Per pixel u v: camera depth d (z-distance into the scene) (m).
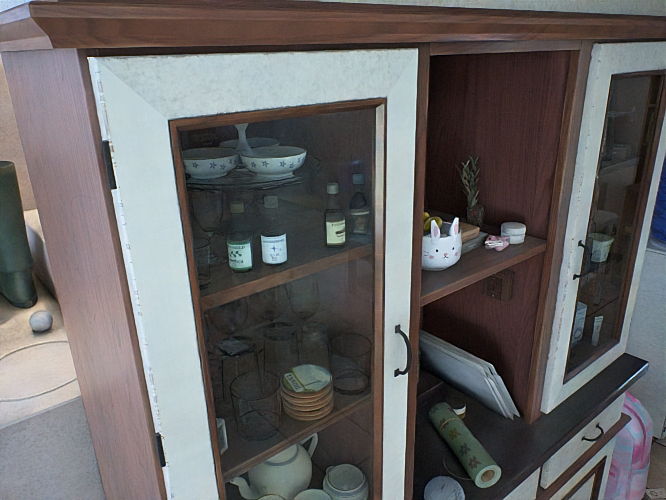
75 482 1.065
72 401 1.016
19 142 1.509
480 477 1.179
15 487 0.990
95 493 1.101
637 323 2.513
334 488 1.071
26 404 0.984
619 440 2.145
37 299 1.390
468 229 1.181
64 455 1.035
